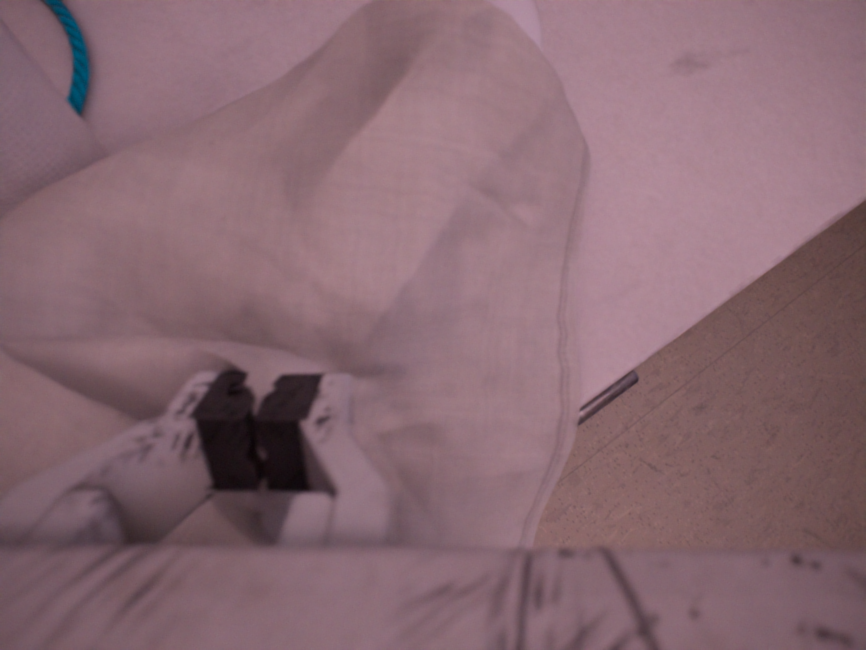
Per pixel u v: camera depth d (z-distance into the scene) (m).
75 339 0.098
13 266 0.107
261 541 0.101
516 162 0.136
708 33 0.247
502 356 0.161
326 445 0.072
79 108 0.182
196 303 0.125
